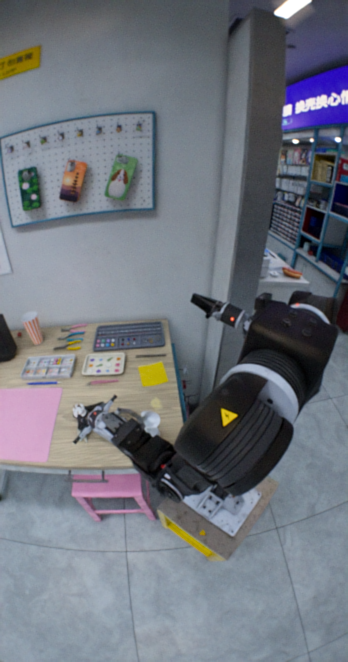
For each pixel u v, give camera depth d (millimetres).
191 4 262
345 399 1712
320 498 1131
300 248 3096
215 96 555
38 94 444
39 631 481
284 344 277
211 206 841
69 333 1042
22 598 605
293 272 1252
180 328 1203
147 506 912
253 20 229
